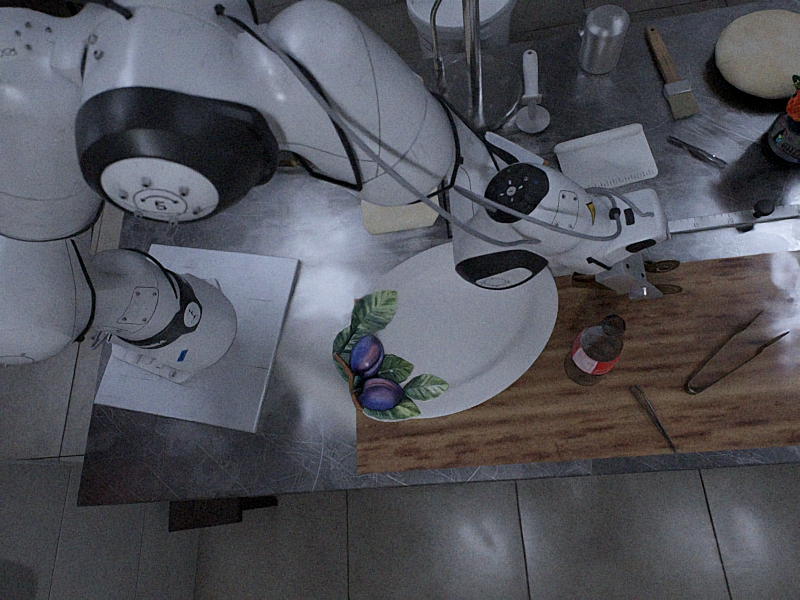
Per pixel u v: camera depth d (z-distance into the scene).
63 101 0.336
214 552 1.576
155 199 0.314
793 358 0.705
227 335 0.829
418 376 0.767
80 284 0.537
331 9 0.337
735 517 1.388
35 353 0.502
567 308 0.780
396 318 0.808
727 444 0.681
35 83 0.324
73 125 0.349
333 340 0.825
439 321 0.795
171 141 0.293
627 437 0.704
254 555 1.554
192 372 0.823
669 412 0.706
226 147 0.312
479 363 0.762
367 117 0.358
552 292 0.765
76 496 1.151
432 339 0.786
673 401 0.710
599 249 0.577
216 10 0.331
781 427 0.678
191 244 0.935
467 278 0.616
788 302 0.731
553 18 2.085
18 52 0.319
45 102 0.329
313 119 0.349
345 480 0.746
